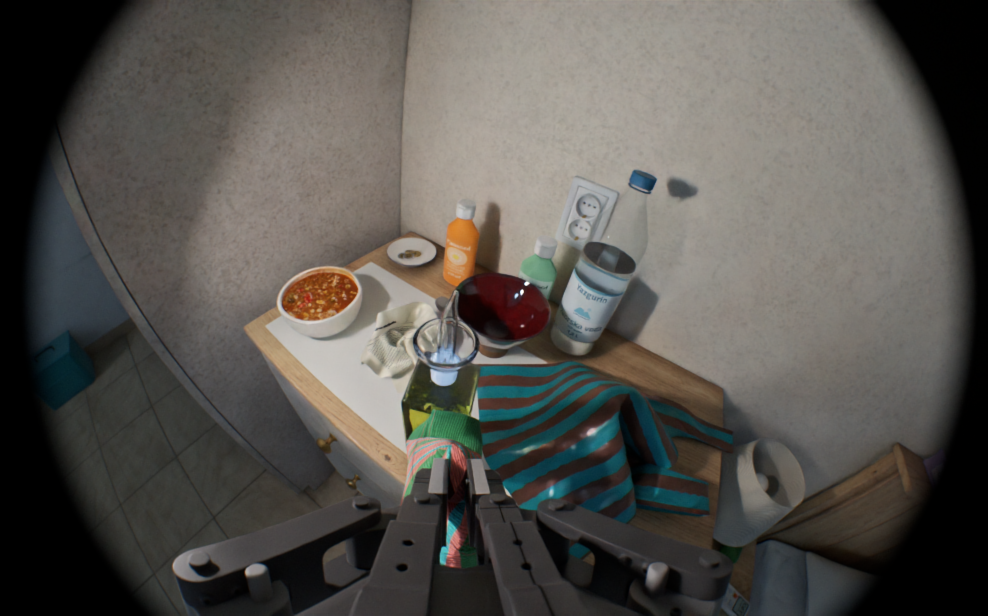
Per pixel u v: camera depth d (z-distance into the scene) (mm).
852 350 362
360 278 598
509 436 386
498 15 413
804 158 305
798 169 316
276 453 690
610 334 604
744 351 484
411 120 605
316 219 547
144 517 613
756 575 531
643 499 334
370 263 640
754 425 536
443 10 445
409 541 59
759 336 457
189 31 211
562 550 79
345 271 516
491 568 59
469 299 494
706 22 287
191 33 214
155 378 1024
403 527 64
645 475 357
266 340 443
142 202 261
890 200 249
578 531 73
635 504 321
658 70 355
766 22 246
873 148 238
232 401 515
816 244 343
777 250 382
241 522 763
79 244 774
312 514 68
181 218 320
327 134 478
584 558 296
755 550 552
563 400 399
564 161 498
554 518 80
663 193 441
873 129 228
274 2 277
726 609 435
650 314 555
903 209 240
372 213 675
